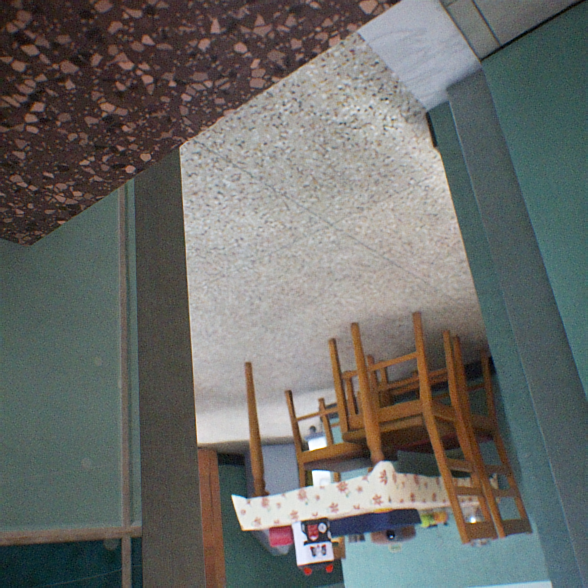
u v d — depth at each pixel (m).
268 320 2.507
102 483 0.219
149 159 0.187
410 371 3.506
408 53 1.247
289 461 5.027
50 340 0.221
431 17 1.169
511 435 3.268
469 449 2.695
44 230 0.216
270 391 3.531
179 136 0.179
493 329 1.197
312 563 2.479
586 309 1.029
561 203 1.098
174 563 0.241
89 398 0.226
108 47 0.146
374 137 1.486
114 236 0.263
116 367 0.241
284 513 2.551
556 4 1.174
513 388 1.146
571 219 1.080
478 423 2.970
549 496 1.064
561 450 1.033
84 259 0.246
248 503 2.676
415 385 3.076
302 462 3.366
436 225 1.936
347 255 2.053
